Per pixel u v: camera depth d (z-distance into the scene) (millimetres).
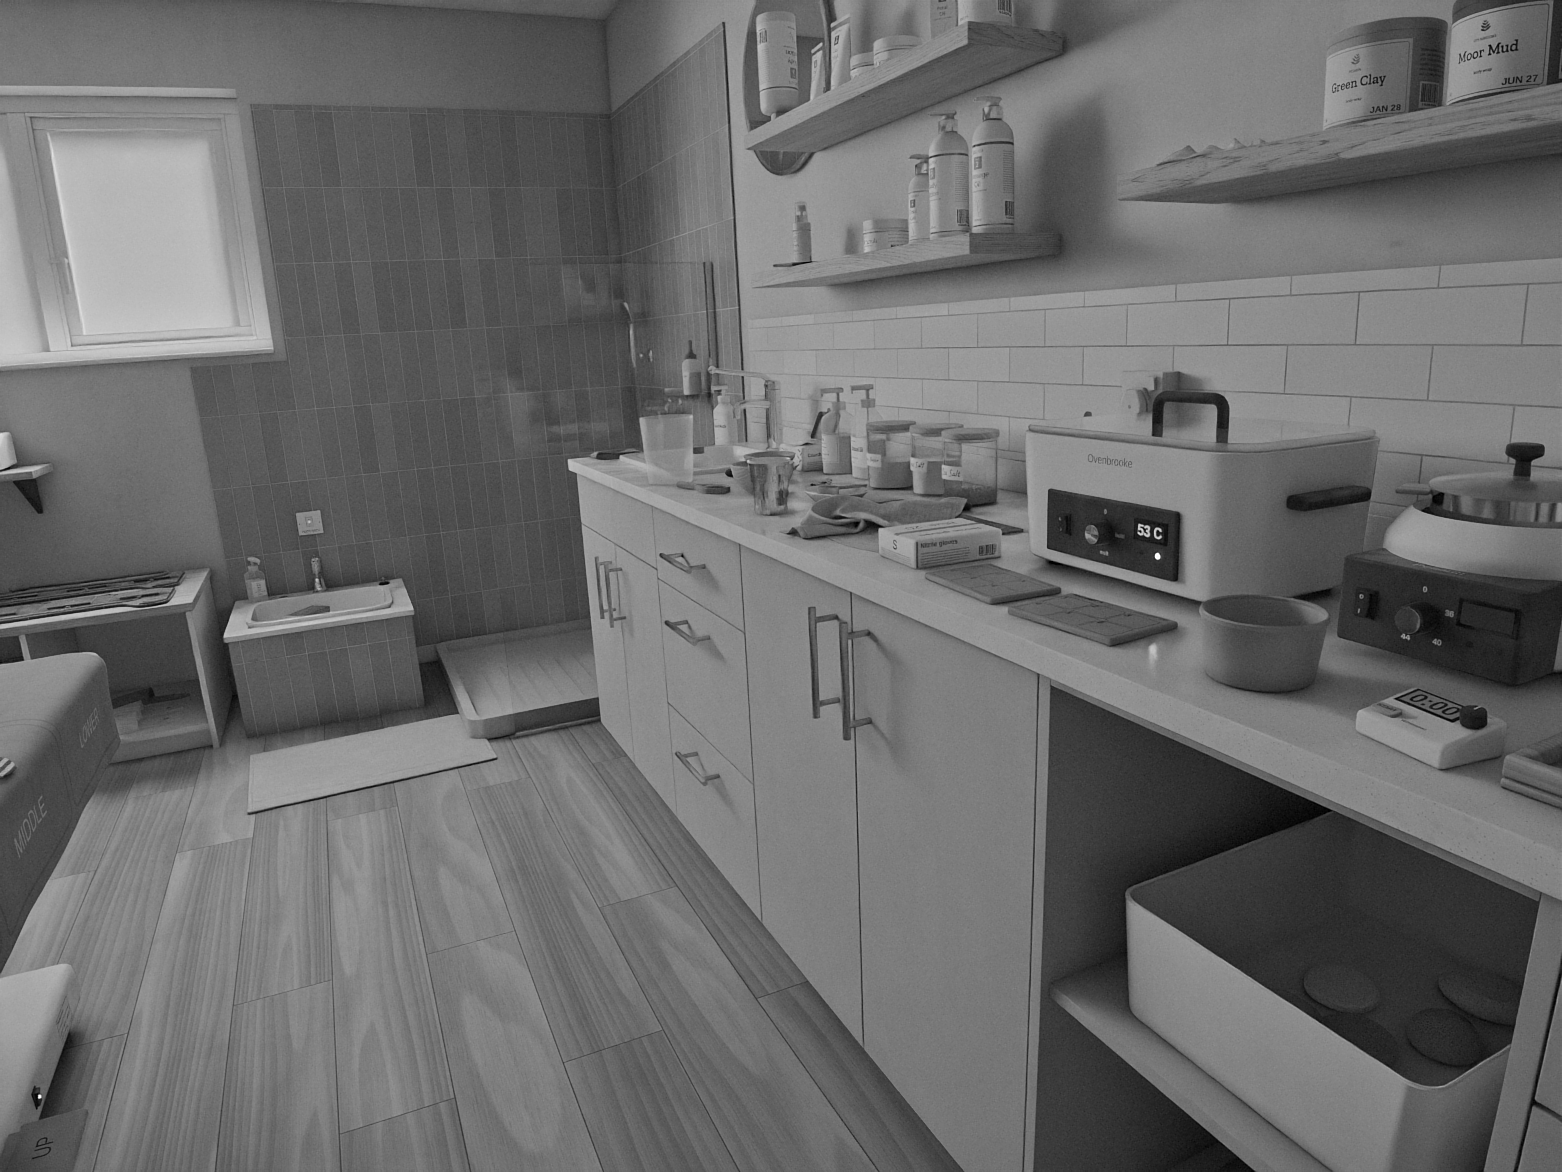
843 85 1853
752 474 1728
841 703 1336
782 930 1800
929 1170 1427
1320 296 1238
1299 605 859
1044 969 1076
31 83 3016
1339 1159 798
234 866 2392
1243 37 1285
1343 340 1219
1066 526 1194
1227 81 1319
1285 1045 831
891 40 1784
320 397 3574
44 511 3280
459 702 3270
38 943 2082
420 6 3443
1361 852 1164
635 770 2850
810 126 2071
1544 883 558
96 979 1952
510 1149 1499
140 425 3352
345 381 3599
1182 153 1193
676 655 2148
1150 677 863
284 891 2270
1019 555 1346
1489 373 1064
